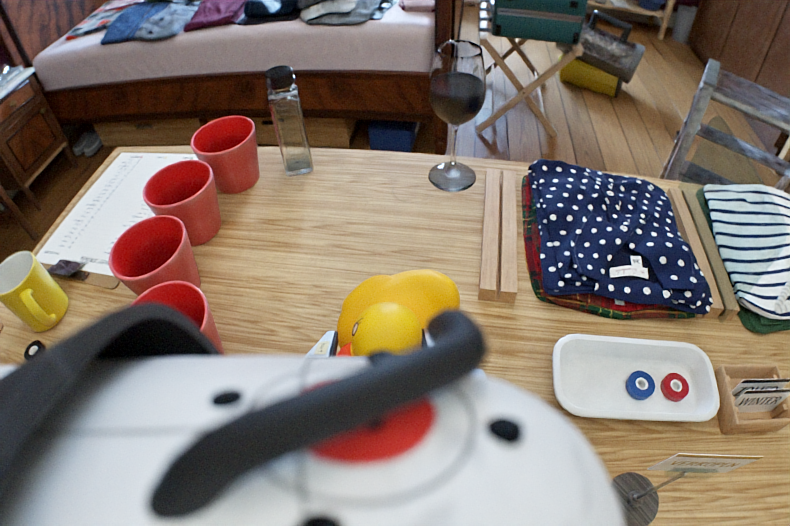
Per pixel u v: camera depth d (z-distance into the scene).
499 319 0.536
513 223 0.607
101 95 1.851
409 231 0.636
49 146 1.885
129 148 0.826
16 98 1.628
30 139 1.759
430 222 0.646
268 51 1.653
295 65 1.692
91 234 0.660
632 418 0.416
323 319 0.545
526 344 0.512
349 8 1.529
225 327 0.541
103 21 1.890
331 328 0.537
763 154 1.139
